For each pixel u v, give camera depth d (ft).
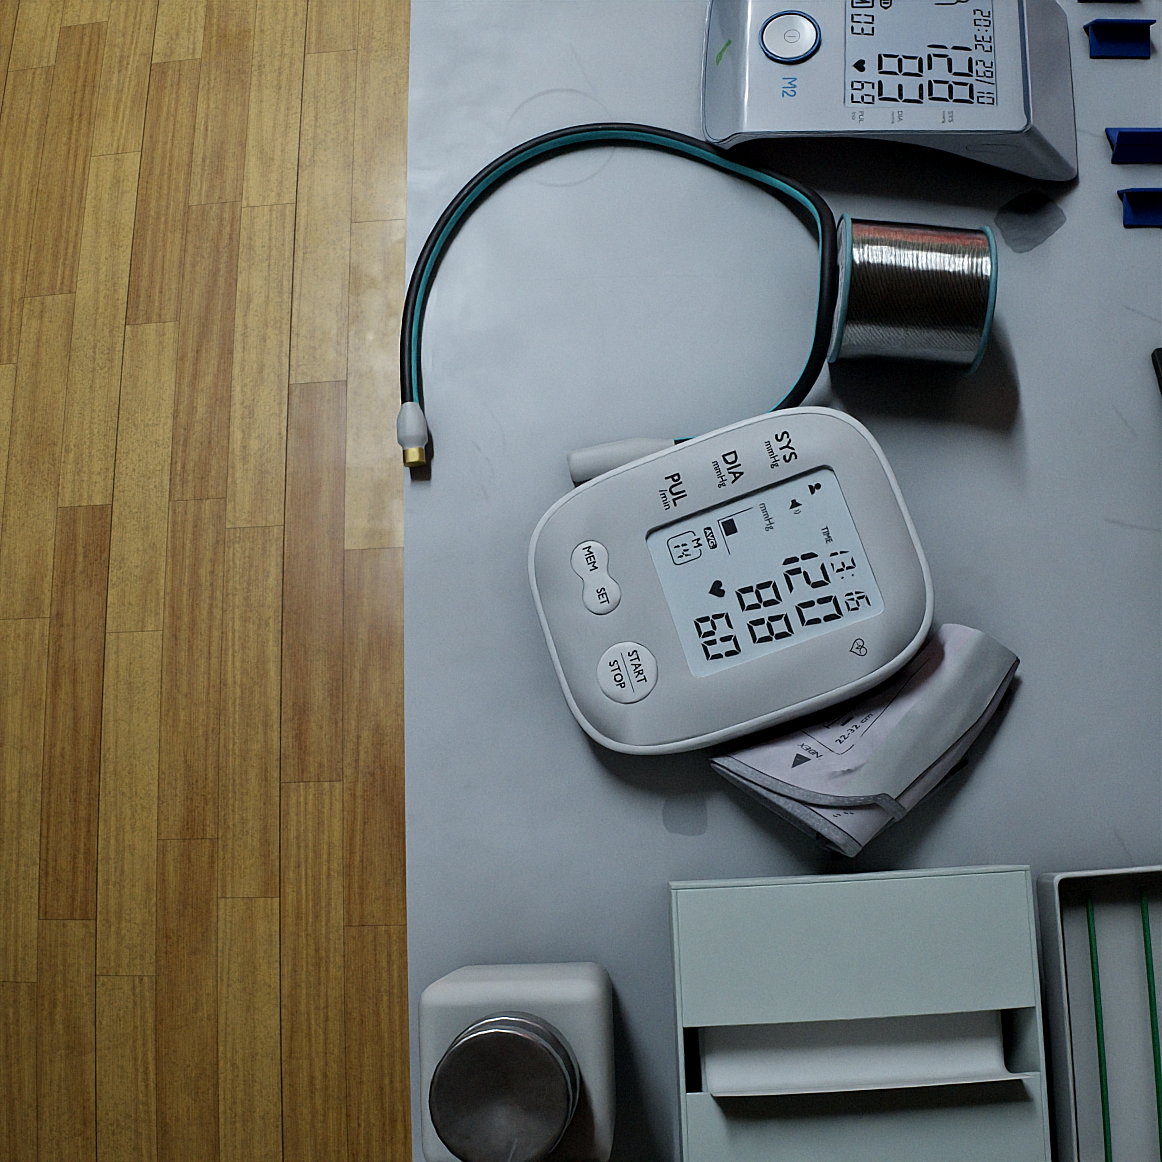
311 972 3.836
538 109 1.757
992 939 1.319
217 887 3.907
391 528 4.158
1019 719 1.534
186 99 4.585
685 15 1.786
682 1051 1.305
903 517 1.442
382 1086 3.749
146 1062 3.786
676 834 1.519
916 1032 1.360
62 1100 3.765
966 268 1.476
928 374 1.643
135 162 4.530
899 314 1.492
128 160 4.533
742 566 1.479
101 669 4.085
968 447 1.617
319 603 4.108
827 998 1.312
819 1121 1.283
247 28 4.649
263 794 3.970
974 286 1.475
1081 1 1.772
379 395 4.269
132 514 4.206
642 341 1.668
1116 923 1.466
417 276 1.677
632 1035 1.466
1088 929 1.452
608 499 1.520
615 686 1.477
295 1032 3.795
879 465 1.457
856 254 1.485
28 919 3.902
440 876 1.518
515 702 1.563
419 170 1.742
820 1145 1.277
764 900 1.338
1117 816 1.502
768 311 1.671
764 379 1.649
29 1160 3.722
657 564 1.501
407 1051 3.771
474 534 1.615
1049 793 1.512
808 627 1.450
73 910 3.904
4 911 3.910
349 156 4.492
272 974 3.838
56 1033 3.814
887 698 1.465
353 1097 3.743
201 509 4.200
